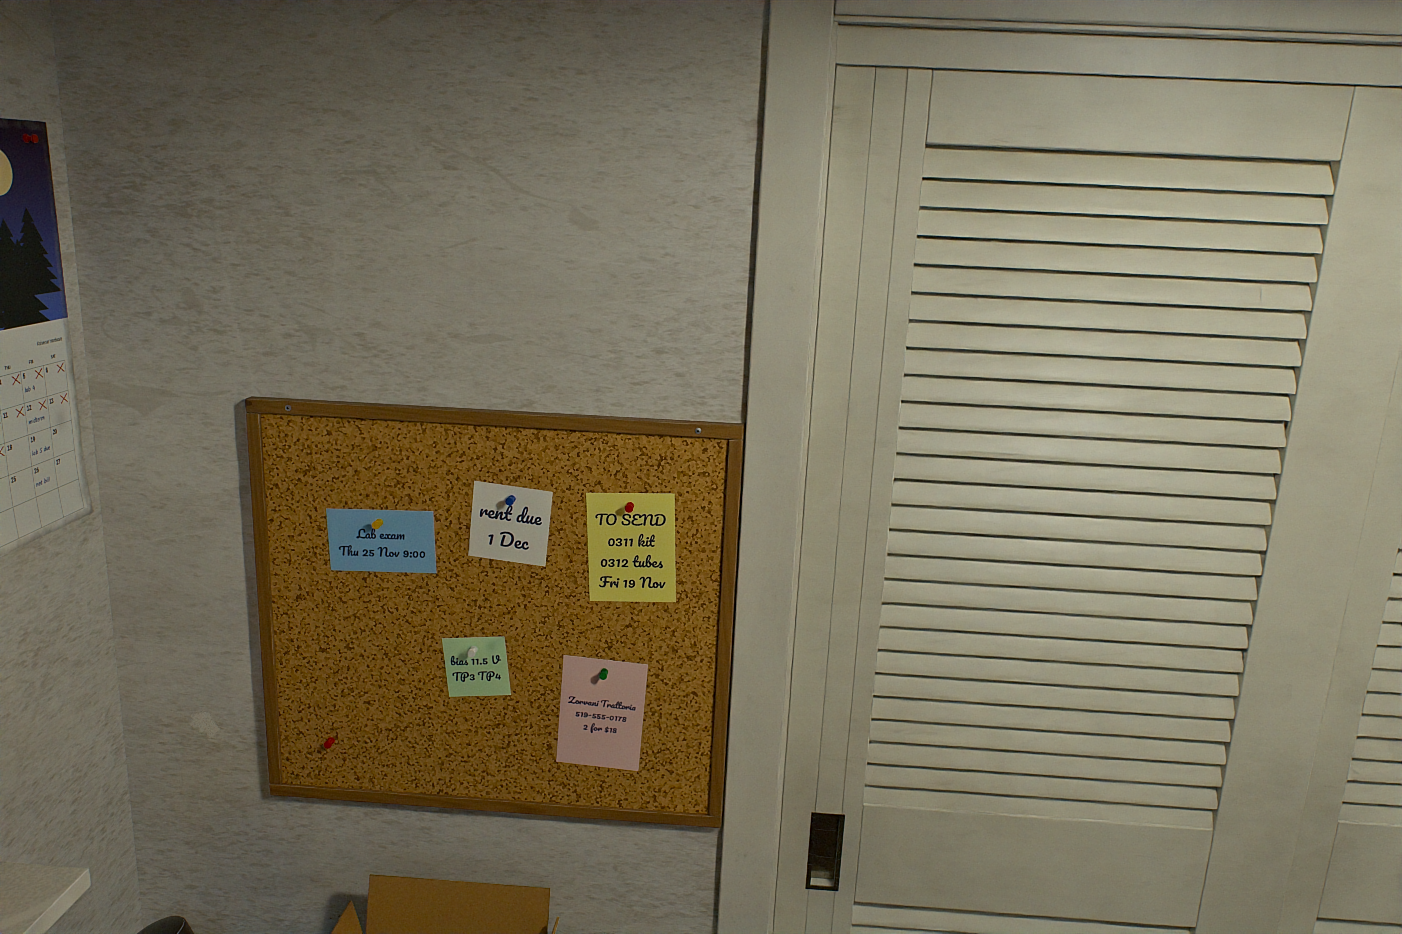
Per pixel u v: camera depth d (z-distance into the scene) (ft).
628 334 3.791
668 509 3.901
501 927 4.150
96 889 4.194
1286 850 4.233
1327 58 3.481
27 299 3.595
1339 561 3.929
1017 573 4.043
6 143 3.453
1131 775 4.207
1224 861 4.261
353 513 3.978
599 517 3.924
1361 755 4.264
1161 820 4.252
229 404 3.945
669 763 4.162
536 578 4.002
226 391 3.933
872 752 4.262
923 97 3.616
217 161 3.726
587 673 4.084
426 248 3.758
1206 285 3.757
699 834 4.277
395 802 4.260
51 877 2.880
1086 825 4.260
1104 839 4.270
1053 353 3.816
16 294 3.540
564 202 3.690
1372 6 3.356
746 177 3.633
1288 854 4.237
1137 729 4.159
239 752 4.309
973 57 3.544
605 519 3.925
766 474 3.852
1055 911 4.365
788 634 4.003
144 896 4.510
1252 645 4.030
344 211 3.743
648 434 3.825
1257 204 3.672
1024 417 3.901
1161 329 3.772
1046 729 4.180
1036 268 3.746
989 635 4.133
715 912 4.362
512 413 3.835
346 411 3.867
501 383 3.863
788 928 4.459
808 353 3.736
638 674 4.072
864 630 4.108
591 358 3.821
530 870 4.365
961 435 3.943
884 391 3.873
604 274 3.744
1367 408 3.785
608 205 3.684
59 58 3.671
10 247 3.499
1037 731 4.221
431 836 4.353
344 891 4.444
